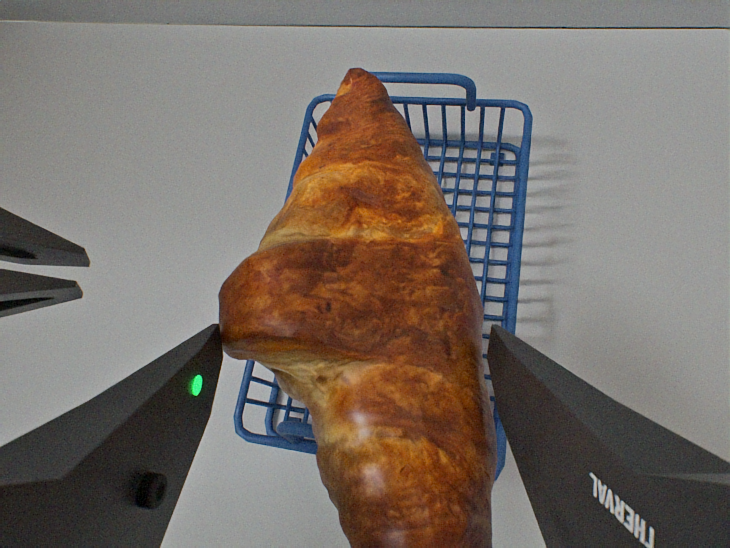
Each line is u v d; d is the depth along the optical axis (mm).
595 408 88
